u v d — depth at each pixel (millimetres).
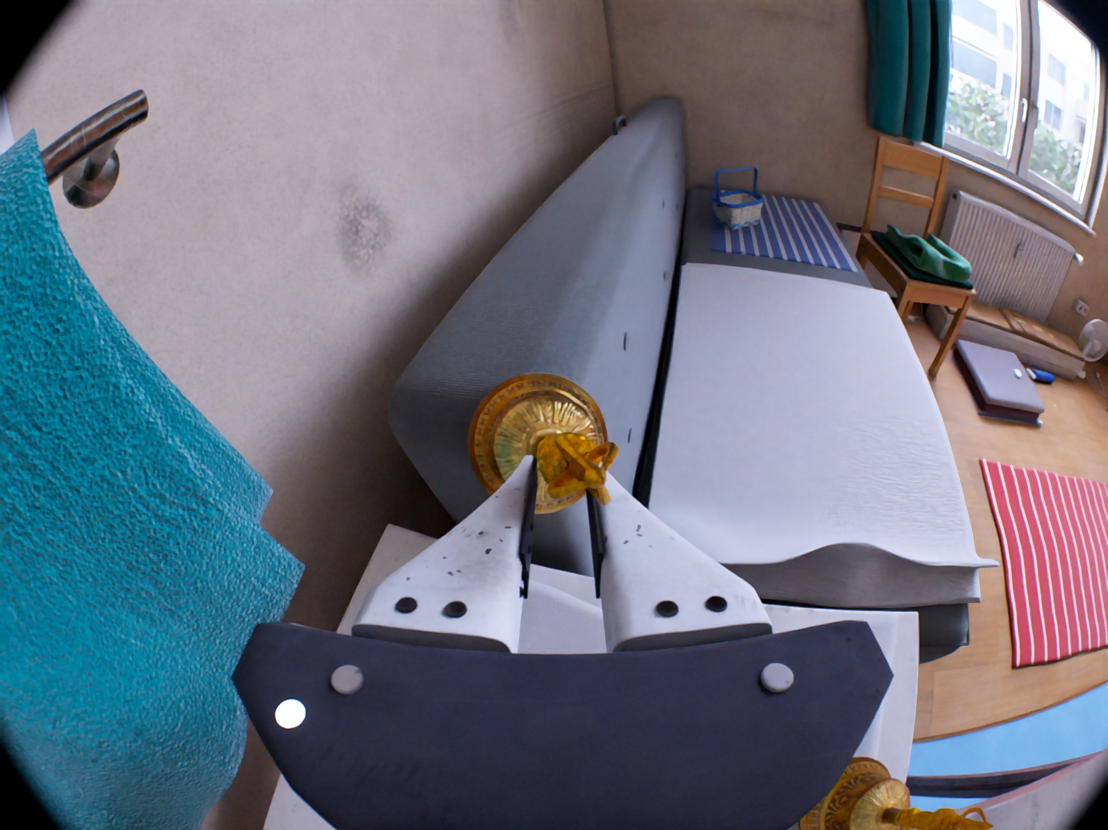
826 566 510
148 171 165
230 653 128
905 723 180
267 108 253
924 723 576
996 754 393
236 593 133
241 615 135
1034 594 634
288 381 377
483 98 608
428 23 407
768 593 553
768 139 1443
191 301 248
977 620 691
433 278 603
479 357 304
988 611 691
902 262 1080
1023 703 441
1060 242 849
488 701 51
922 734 558
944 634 429
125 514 85
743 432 771
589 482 83
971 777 222
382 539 364
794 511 642
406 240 523
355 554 503
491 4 523
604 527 105
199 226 235
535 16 690
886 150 1000
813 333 935
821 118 1260
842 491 646
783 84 1211
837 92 1130
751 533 619
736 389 847
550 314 331
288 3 200
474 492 331
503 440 179
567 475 106
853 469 670
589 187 540
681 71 1325
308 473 418
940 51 638
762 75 1215
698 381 877
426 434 293
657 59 1310
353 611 316
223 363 295
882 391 779
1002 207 1031
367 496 523
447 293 647
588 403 232
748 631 70
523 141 794
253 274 308
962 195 1083
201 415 157
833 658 53
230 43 173
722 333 973
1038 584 646
